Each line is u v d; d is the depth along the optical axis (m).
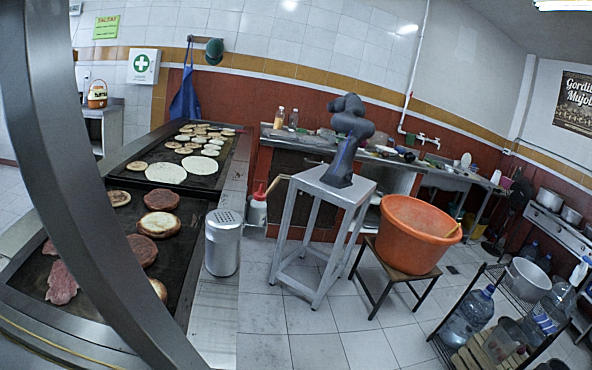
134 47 1.836
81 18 1.546
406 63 2.273
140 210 0.645
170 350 0.183
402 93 2.411
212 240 0.423
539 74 2.238
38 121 0.083
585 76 1.462
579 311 1.271
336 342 1.291
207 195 0.792
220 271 0.451
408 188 2.235
